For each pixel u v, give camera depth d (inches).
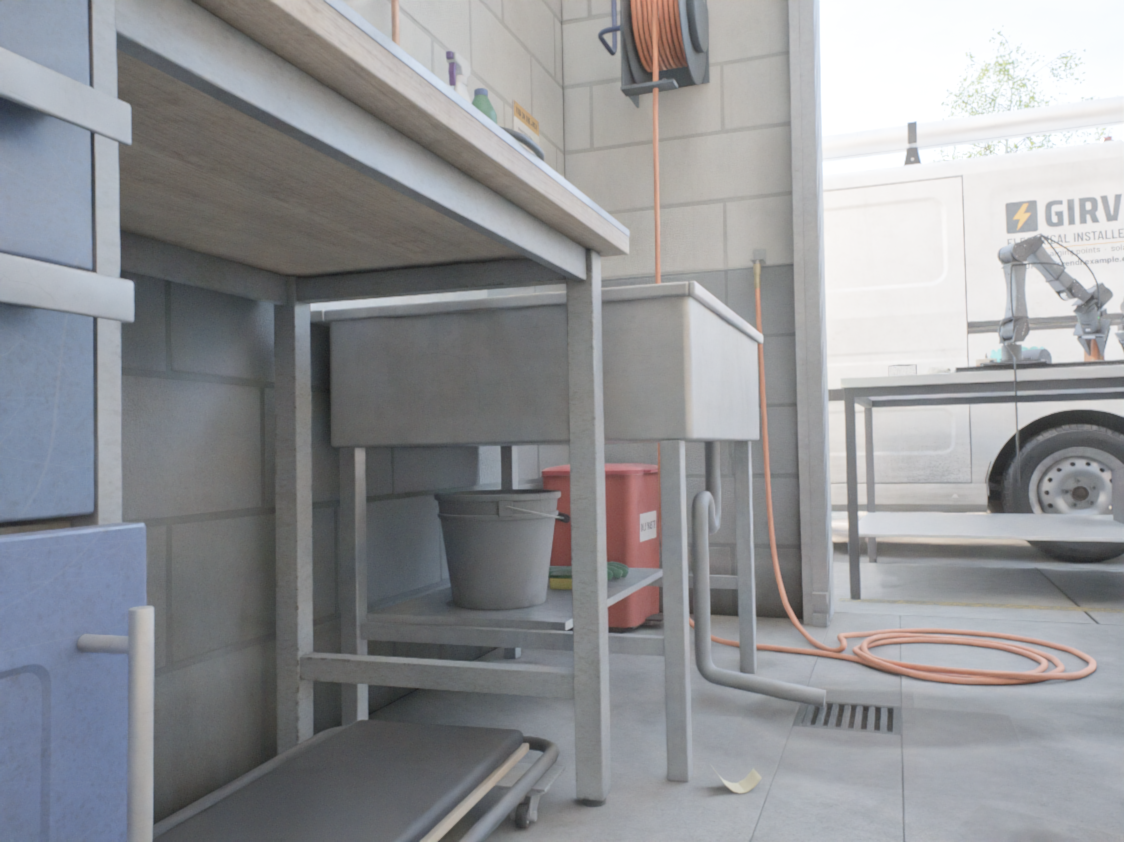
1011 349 125.32
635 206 124.61
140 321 55.38
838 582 146.53
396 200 45.75
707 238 121.32
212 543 60.62
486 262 59.81
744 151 119.98
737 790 59.00
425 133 36.24
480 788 51.66
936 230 174.78
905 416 173.90
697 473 121.06
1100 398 157.21
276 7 25.98
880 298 175.92
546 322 64.31
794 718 74.43
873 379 129.20
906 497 173.73
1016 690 81.96
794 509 116.97
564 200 47.98
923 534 128.23
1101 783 59.86
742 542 89.34
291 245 55.23
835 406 177.77
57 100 19.23
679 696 60.79
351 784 49.74
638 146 124.68
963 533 128.45
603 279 125.93
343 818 45.19
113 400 22.01
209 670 60.09
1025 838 51.72
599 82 126.71
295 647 63.73
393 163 35.42
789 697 75.79
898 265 176.14
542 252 50.24
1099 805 56.31
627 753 66.48
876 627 110.39
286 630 64.00
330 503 73.24
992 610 120.56
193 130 35.61
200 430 59.81
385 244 55.34
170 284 57.84
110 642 19.66
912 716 74.50
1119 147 166.33
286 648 63.97
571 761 65.01
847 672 88.94
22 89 18.49
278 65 28.96
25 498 19.78
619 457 124.57
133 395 54.72
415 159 37.07
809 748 66.99
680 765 60.68
